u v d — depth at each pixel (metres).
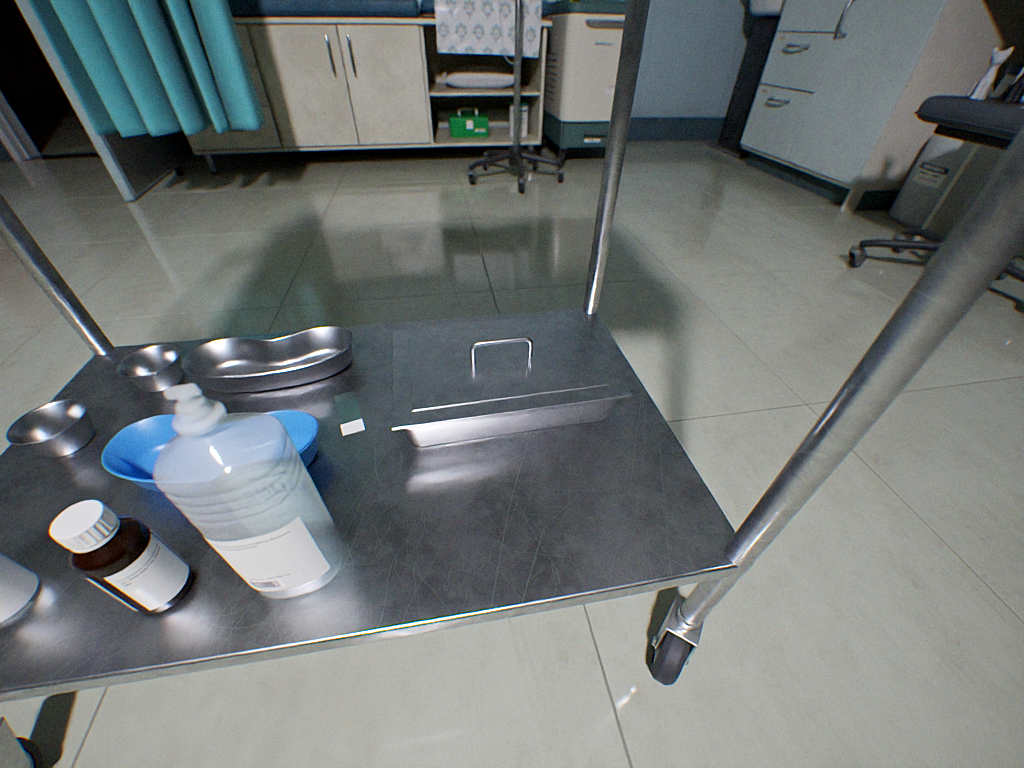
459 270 1.330
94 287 1.221
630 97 0.483
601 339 0.624
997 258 0.171
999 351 1.042
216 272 1.301
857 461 0.762
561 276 1.309
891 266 1.419
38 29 1.413
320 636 0.316
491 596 0.341
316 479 0.425
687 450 0.778
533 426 0.470
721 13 2.527
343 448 0.457
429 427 0.433
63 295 0.519
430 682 0.496
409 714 0.472
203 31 1.313
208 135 2.009
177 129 1.458
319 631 0.318
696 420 0.838
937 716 0.472
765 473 0.739
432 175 2.171
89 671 0.294
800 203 1.928
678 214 1.772
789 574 0.601
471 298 1.195
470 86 2.221
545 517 0.397
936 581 0.594
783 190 2.084
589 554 0.369
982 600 0.573
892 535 0.649
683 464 0.447
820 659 0.518
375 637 0.325
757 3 2.254
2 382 0.892
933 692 0.490
